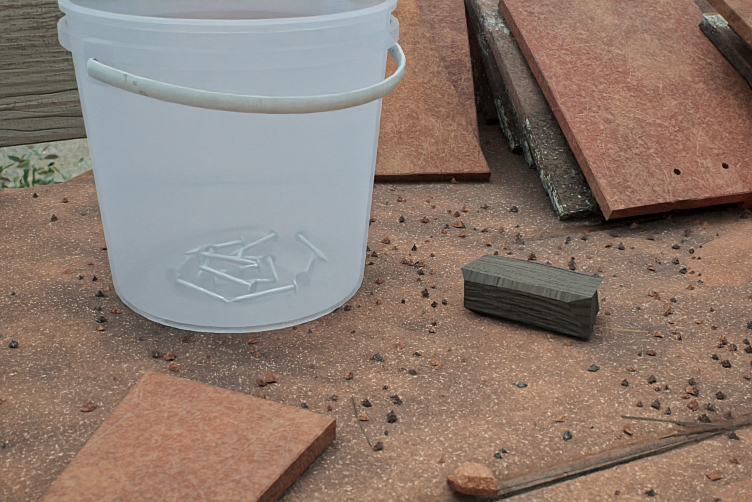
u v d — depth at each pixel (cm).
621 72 75.4
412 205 73.3
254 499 38.7
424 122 79.5
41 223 68.5
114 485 39.1
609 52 76.5
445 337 54.1
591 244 66.8
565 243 66.9
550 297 53.9
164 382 46.9
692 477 42.7
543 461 43.7
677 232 69.1
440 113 80.0
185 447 41.7
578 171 72.1
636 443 45.8
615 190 68.7
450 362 51.5
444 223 69.9
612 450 45.2
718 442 45.2
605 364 51.7
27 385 48.6
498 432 45.6
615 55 76.4
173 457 41.0
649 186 69.5
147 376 47.4
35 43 95.9
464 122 79.8
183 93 46.7
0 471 42.2
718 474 42.7
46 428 45.1
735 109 75.7
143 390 46.1
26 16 94.8
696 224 70.4
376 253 64.1
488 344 53.4
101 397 47.7
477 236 67.8
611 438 45.4
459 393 48.8
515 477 43.2
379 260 63.5
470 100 82.6
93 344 52.8
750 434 45.7
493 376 50.2
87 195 73.8
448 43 85.3
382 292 59.3
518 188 77.1
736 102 76.2
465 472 41.4
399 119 79.4
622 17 79.3
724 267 62.5
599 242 67.2
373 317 56.3
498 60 77.2
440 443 44.7
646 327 55.6
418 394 48.6
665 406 47.9
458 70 83.9
